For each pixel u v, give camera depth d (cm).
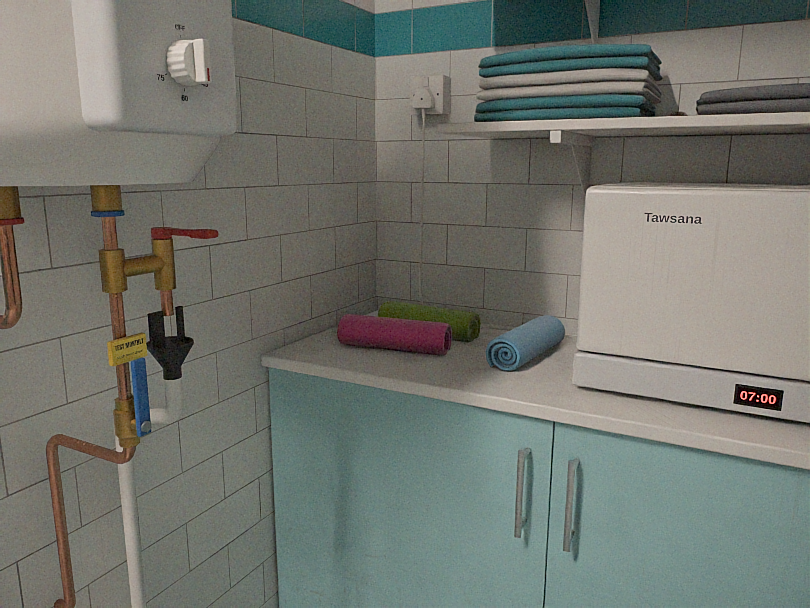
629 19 128.8
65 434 93.8
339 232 151.4
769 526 91.6
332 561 133.6
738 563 94.6
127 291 100.7
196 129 59.4
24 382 87.5
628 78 107.7
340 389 124.1
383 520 125.1
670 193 95.7
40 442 90.5
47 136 52.5
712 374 97.6
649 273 99.2
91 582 100.4
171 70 55.2
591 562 105.8
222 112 61.6
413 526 121.9
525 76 114.9
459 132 120.8
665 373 100.8
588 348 106.0
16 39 50.0
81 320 94.2
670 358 100.0
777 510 90.7
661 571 100.4
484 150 148.2
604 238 101.5
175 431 112.5
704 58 123.8
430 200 157.1
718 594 96.8
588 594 107.1
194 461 117.3
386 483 123.0
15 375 86.3
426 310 142.7
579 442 102.9
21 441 88.0
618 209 99.6
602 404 103.1
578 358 107.1
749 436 91.1
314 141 139.3
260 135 124.0
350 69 148.5
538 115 115.5
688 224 95.3
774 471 90.0
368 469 124.5
